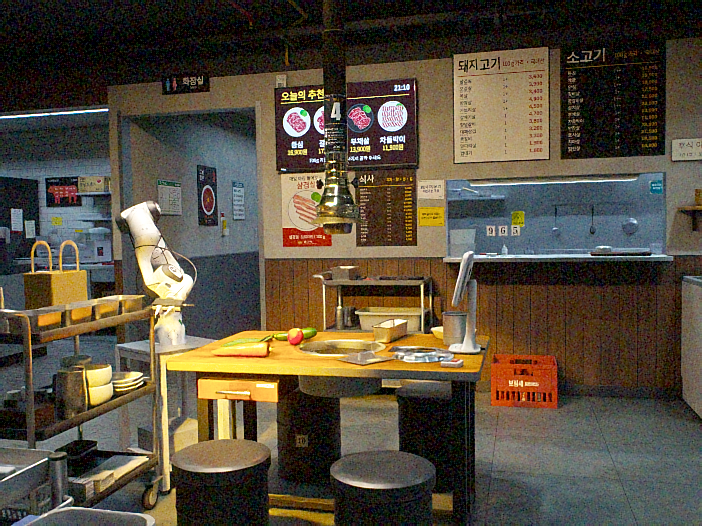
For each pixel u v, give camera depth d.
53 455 0.983
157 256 3.290
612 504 2.928
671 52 4.539
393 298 5.114
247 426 3.191
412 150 4.954
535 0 4.738
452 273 4.991
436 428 3.076
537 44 4.751
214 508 2.212
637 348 4.698
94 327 2.553
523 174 4.824
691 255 4.578
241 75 5.321
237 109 5.416
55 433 2.337
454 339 2.812
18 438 2.294
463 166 4.927
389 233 5.090
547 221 7.786
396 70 5.011
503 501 2.983
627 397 4.728
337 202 2.731
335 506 2.167
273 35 4.870
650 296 4.658
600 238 7.652
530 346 4.879
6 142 8.965
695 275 4.579
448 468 3.096
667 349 4.649
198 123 6.948
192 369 2.575
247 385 2.532
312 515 2.875
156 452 3.020
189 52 5.260
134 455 3.040
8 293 6.319
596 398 4.722
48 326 2.357
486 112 4.862
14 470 0.992
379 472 2.131
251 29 5.278
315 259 5.252
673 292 4.619
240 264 7.965
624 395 4.732
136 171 5.825
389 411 4.489
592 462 3.451
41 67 5.774
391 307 5.006
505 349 4.925
